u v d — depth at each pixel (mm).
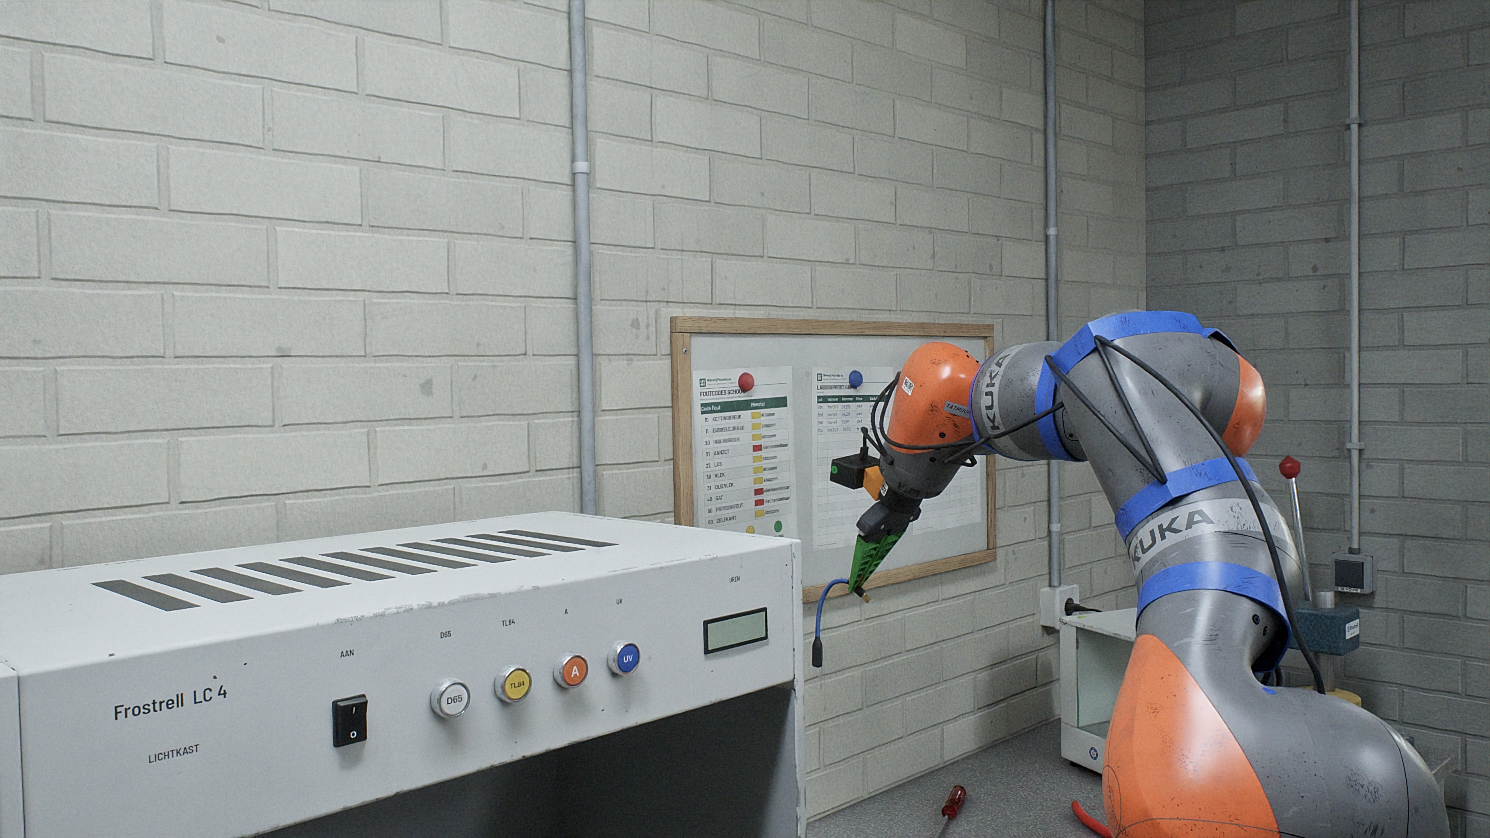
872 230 2009
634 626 1030
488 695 927
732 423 1763
